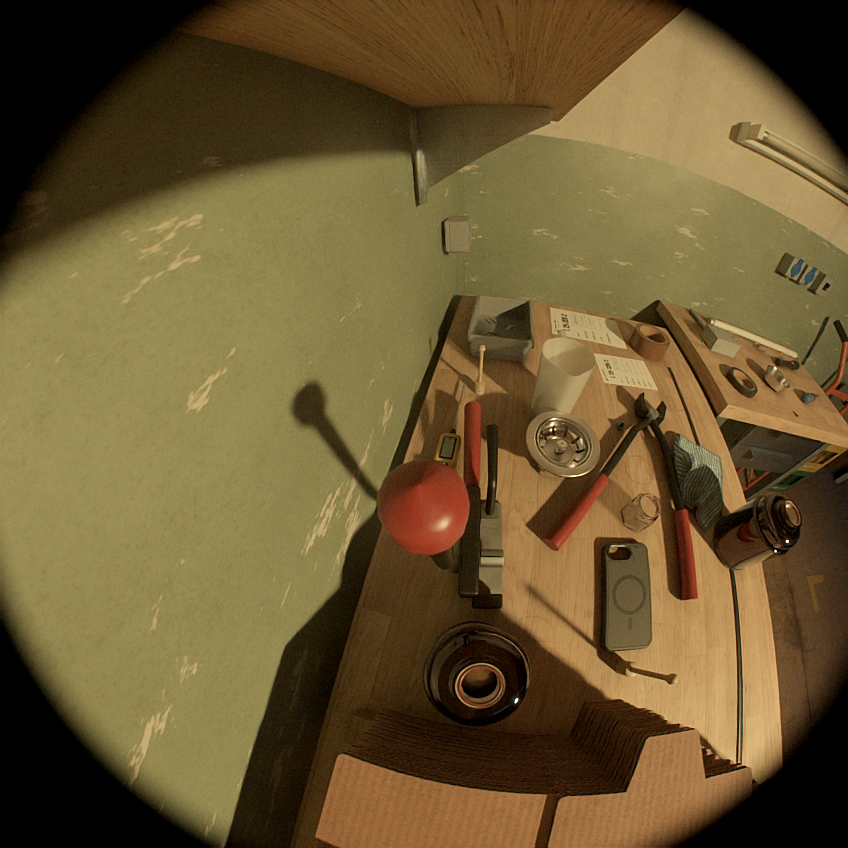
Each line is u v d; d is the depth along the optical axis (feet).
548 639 0.870
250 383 0.503
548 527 1.181
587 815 0.200
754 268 1.739
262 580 0.561
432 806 0.259
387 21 0.177
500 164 1.985
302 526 0.744
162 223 0.223
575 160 1.758
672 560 0.985
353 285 0.837
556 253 2.603
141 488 0.272
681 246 2.007
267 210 0.413
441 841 0.199
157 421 0.300
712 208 1.547
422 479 0.291
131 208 0.170
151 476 0.291
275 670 0.558
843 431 1.164
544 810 0.232
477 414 1.426
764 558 0.688
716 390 1.639
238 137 0.267
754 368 1.775
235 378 0.460
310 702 0.715
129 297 0.215
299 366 0.660
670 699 0.587
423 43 0.256
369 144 0.654
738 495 1.115
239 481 0.497
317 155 0.473
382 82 0.442
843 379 1.863
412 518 0.274
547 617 0.930
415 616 0.972
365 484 1.193
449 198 1.802
